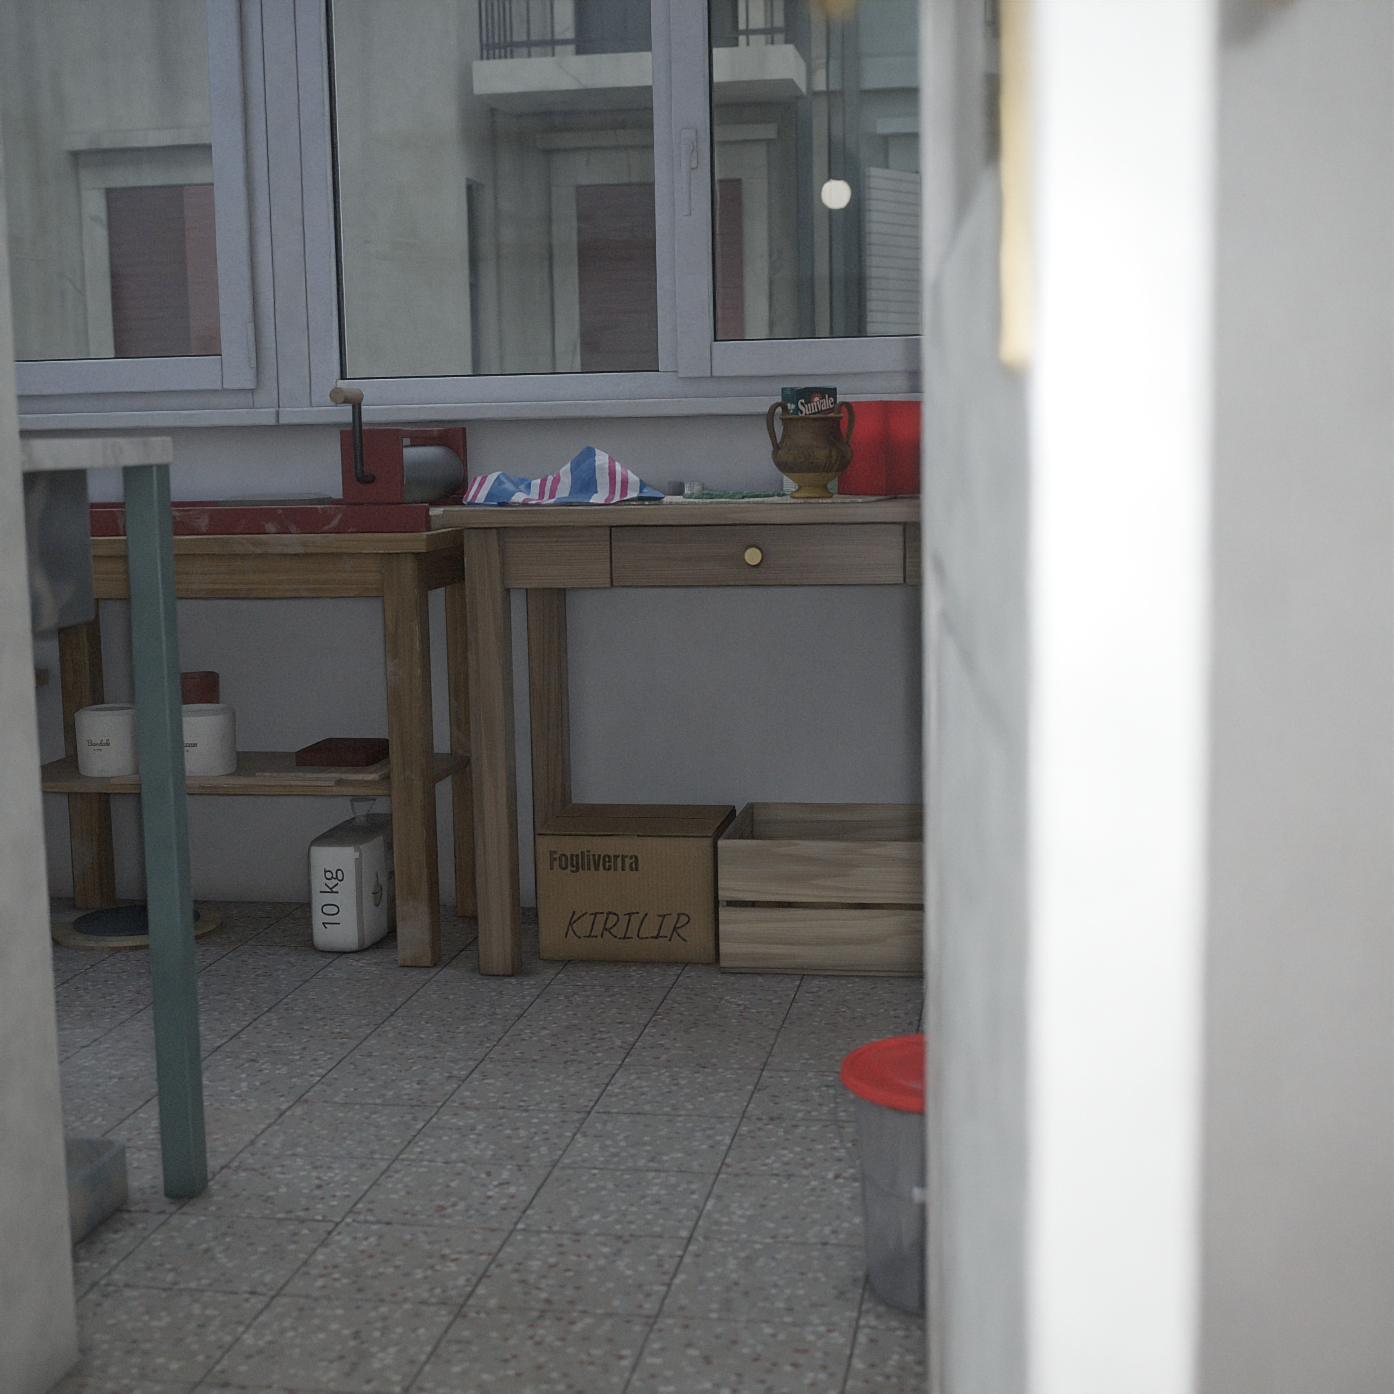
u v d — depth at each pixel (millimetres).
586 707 3755
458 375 3798
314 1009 3169
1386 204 1345
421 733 3349
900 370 3611
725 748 3722
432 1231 2275
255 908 3857
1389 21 1330
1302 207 1354
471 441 3725
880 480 3251
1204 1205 1455
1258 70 1347
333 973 3379
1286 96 1347
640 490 3272
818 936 3297
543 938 3434
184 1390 1903
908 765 3670
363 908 3510
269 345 3821
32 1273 1873
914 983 3247
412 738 3352
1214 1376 1471
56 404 3908
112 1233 2287
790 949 3308
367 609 3801
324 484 3782
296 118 3755
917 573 3159
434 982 3311
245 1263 2196
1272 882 1417
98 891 3866
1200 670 1406
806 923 3298
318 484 3784
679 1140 2552
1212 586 1397
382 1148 2544
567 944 3429
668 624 3709
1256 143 1354
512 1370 1933
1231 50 1348
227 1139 2587
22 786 1855
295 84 3747
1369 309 1356
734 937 3321
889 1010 3100
